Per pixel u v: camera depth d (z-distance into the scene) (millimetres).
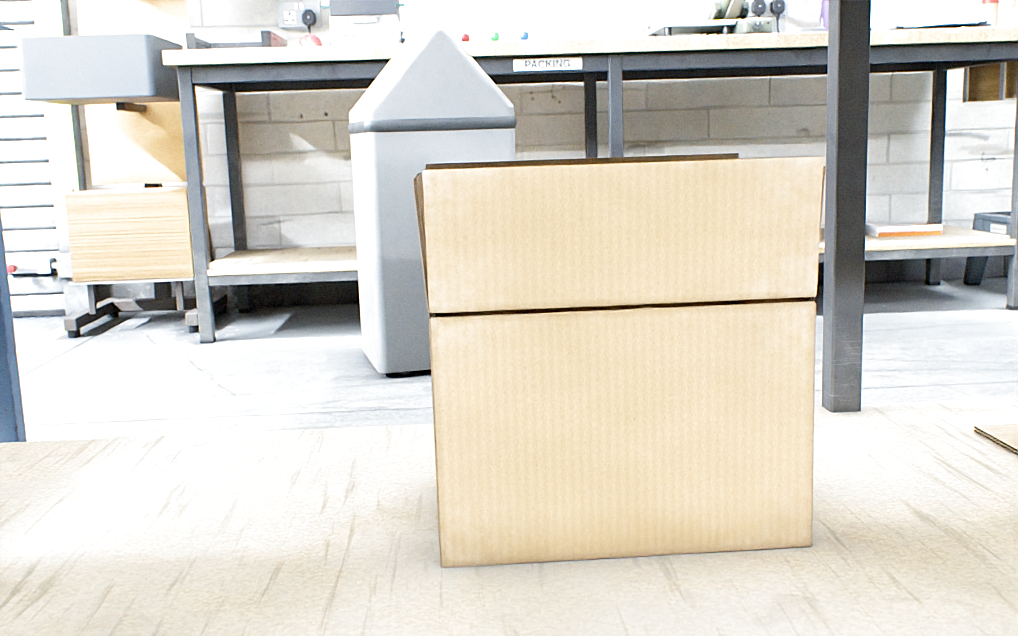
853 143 1320
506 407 894
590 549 921
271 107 3866
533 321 884
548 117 3923
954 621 788
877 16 3924
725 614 811
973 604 814
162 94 3212
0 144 3784
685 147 3968
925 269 4096
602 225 868
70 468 1243
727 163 862
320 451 1279
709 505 922
